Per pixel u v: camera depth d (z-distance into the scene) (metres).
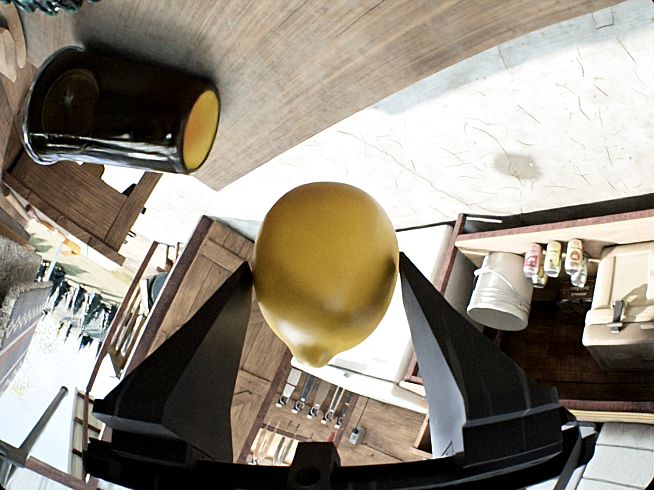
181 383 0.106
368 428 2.272
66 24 0.226
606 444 0.768
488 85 1.082
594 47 0.747
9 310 0.445
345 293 0.140
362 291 0.143
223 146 0.325
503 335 1.876
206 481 0.103
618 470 0.682
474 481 0.098
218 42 0.210
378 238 0.149
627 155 0.988
